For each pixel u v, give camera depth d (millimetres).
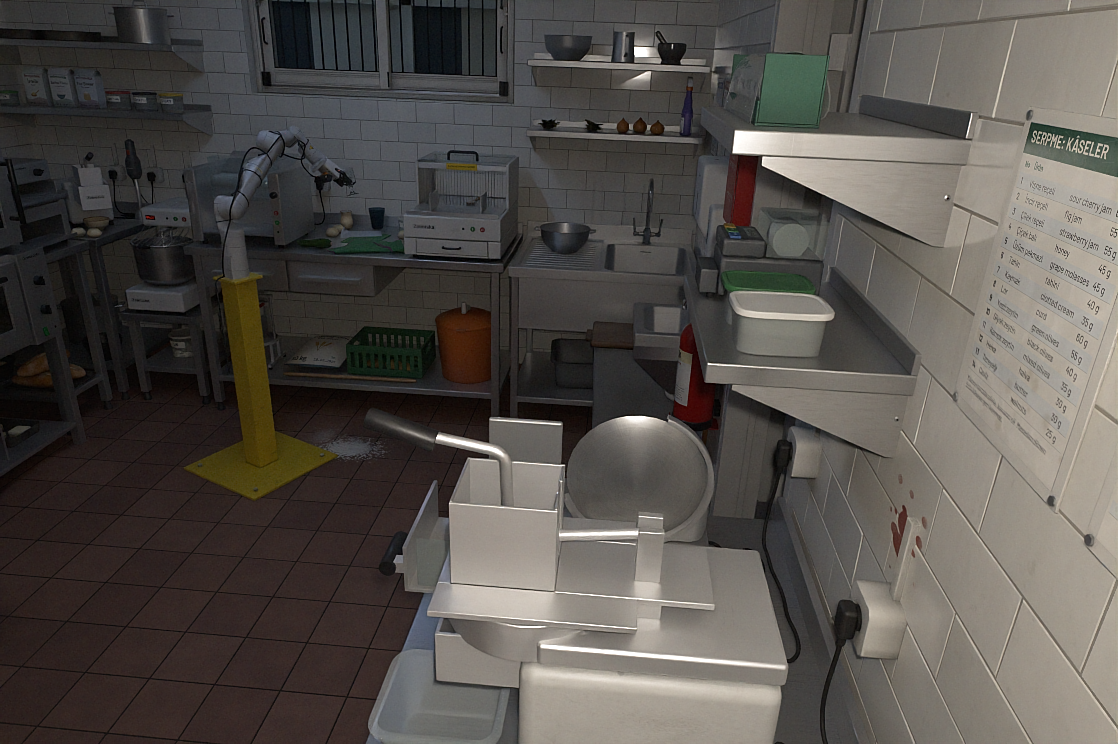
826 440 1409
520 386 3974
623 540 994
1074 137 682
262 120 4099
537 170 4081
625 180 4063
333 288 3707
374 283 3687
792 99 953
